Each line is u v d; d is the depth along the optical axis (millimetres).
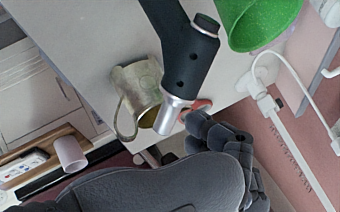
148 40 458
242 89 723
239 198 183
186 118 237
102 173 145
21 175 1133
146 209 147
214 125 227
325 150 766
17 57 1277
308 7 525
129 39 439
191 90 337
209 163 164
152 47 475
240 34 387
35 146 1019
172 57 326
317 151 809
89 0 359
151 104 460
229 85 696
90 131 1219
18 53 1283
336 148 586
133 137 457
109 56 450
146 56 486
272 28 388
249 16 392
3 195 1683
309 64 607
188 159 163
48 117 1232
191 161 162
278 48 654
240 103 1231
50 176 1238
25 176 1152
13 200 1695
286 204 1335
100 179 143
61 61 417
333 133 592
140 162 1208
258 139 1246
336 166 754
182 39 314
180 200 156
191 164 161
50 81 1256
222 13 348
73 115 1232
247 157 206
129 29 423
